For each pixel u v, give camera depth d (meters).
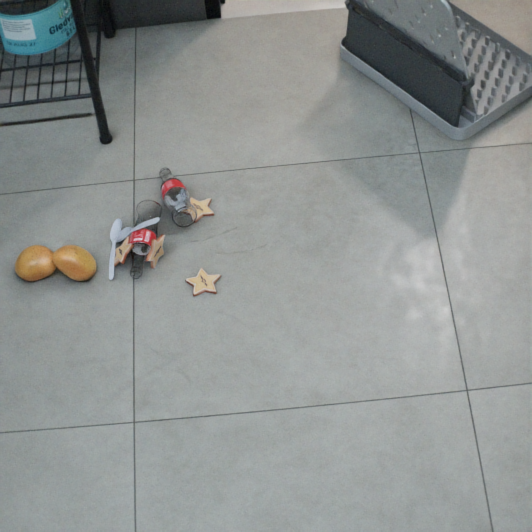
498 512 2.058
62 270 2.416
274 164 2.614
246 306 2.381
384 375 2.256
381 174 2.573
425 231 2.466
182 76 2.813
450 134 2.618
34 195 2.611
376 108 2.700
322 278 2.410
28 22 2.540
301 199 2.545
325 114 2.699
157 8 2.899
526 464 2.113
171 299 2.405
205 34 2.903
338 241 2.467
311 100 2.730
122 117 2.742
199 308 2.386
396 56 2.662
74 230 2.538
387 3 2.557
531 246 2.422
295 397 2.241
